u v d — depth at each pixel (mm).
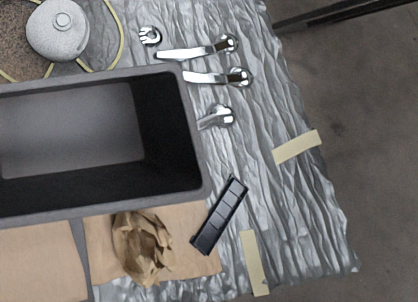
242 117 402
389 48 1250
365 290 1027
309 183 381
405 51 1246
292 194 377
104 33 432
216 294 347
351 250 361
